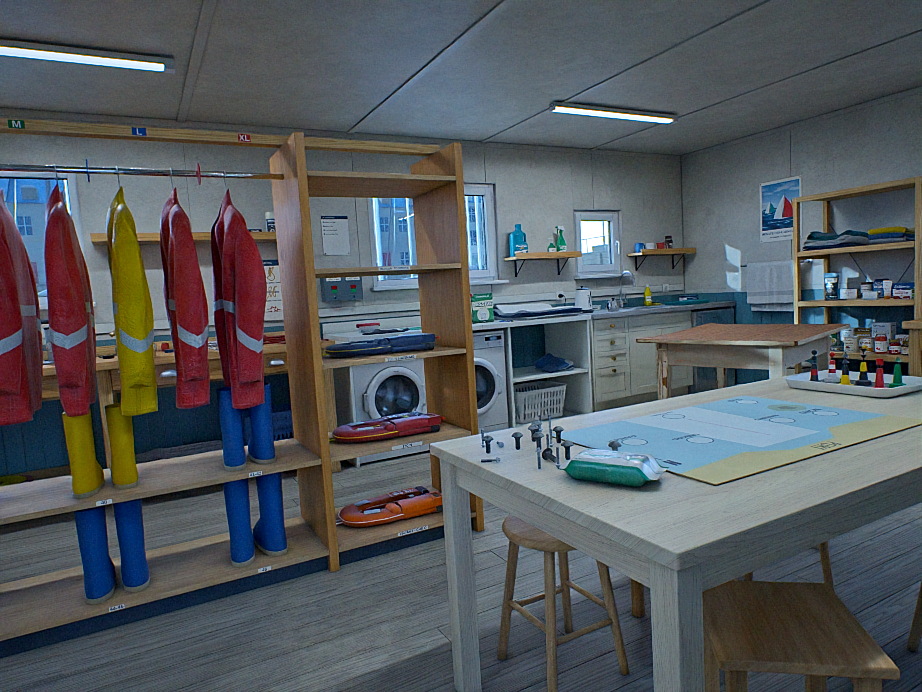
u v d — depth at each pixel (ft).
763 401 6.538
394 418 10.014
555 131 16.592
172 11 8.598
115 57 9.724
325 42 9.949
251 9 8.683
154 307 13.508
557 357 17.219
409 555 8.964
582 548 3.990
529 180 18.006
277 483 8.414
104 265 13.016
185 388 7.655
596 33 10.267
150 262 13.424
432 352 9.133
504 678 5.991
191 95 11.913
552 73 12.061
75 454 7.261
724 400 6.719
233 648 6.816
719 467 4.378
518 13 9.338
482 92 12.949
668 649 3.299
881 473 4.095
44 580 8.127
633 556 3.566
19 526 11.286
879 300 14.330
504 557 8.696
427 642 6.696
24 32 8.949
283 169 8.698
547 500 4.062
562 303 18.808
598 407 17.433
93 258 12.914
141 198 13.278
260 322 7.697
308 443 8.996
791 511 3.542
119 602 7.375
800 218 17.361
